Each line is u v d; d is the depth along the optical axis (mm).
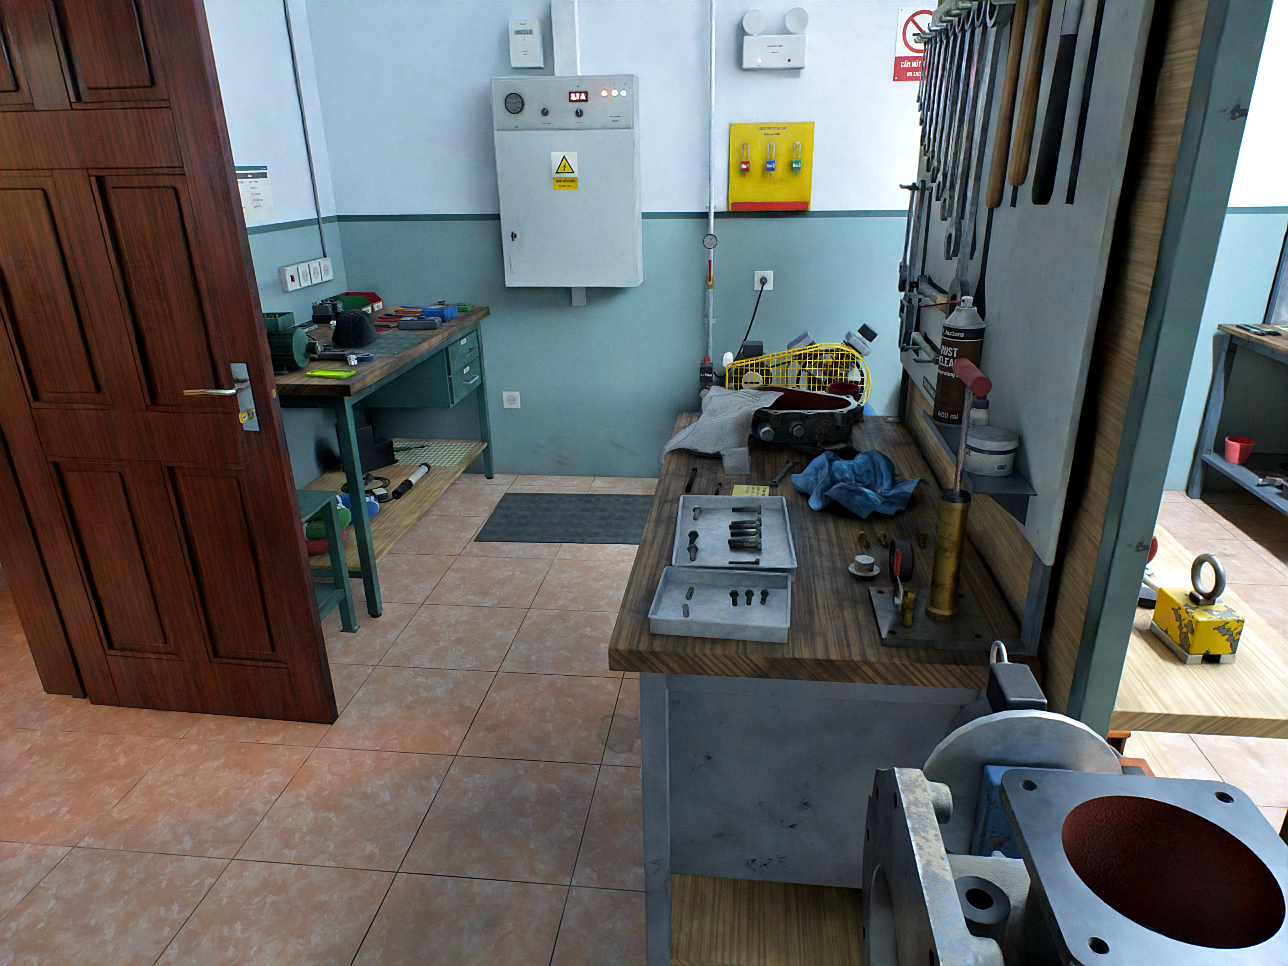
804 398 2084
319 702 2357
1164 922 552
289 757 2266
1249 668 1103
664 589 1342
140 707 2464
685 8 3426
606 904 1803
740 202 3666
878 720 1270
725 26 3435
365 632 2865
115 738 2353
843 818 1346
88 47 1783
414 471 3774
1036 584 1127
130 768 2234
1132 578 959
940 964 439
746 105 3535
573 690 2533
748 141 3575
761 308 3841
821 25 3396
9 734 2376
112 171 1873
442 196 3812
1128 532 939
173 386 2057
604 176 3524
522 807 2077
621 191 3539
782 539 1514
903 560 1214
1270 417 3772
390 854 1942
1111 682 1011
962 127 1572
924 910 479
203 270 1929
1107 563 964
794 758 1313
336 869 1903
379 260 3953
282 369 2742
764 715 1289
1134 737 1526
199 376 2036
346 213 3888
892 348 3843
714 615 1265
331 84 3686
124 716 2446
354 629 2873
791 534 1475
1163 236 853
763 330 3877
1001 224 1309
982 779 749
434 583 3191
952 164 1514
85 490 2210
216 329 1980
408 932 1744
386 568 3316
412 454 3990
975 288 1451
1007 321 1265
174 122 1812
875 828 656
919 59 3399
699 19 3435
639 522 3686
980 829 751
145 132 1828
